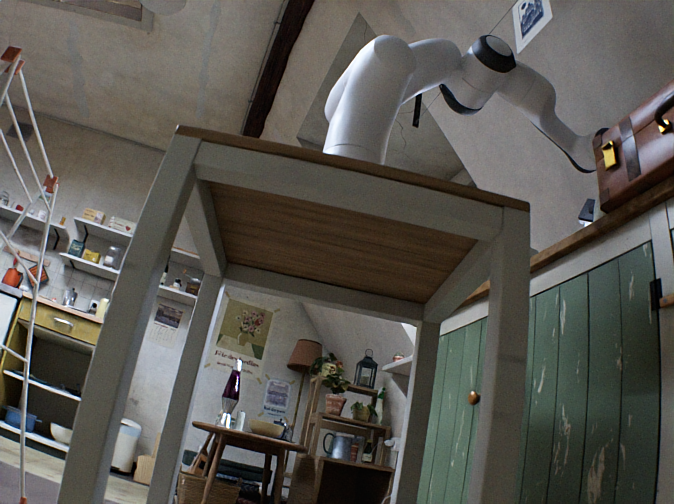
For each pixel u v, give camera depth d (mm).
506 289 555
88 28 2666
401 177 597
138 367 3276
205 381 3415
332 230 750
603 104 1261
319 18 2228
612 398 693
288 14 2293
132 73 3046
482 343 1126
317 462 2337
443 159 2833
